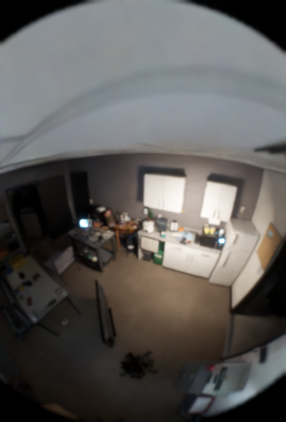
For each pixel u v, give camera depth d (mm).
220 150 729
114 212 3777
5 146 232
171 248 2628
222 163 2044
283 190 1027
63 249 3520
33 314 1051
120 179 3253
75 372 730
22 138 220
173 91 104
